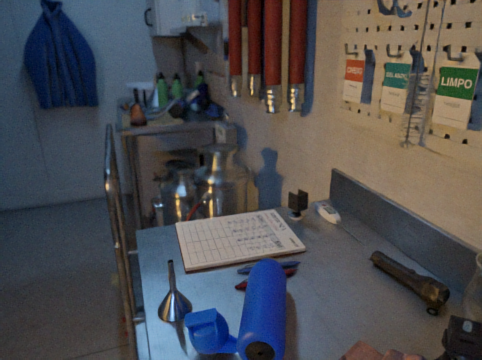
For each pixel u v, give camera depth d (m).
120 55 3.034
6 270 2.321
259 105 1.623
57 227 2.848
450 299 0.681
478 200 0.650
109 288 2.132
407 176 0.810
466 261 0.672
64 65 2.816
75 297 2.063
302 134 1.265
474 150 0.613
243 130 1.887
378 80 0.817
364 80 0.865
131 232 2.752
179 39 3.136
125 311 1.169
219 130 1.840
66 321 1.887
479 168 0.641
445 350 0.523
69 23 2.731
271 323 0.539
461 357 0.480
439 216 0.739
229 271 0.776
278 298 0.598
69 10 2.816
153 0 2.385
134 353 1.231
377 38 0.803
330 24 1.020
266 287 0.612
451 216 0.711
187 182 1.323
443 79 0.613
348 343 0.588
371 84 0.842
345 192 1.026
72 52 2.802
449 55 0.566
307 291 0.710
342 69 0.942
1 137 2.958
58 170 3.182
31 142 3.040
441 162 0.717
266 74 1.086
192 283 0.740
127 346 1.725
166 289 0.723
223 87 2.138
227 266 0.793
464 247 0.672
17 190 3.131
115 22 2.942
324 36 1.056
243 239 0.876
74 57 2.810
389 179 0.868
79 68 2.970
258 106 1.637
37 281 2.208
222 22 1.979
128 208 3.148
